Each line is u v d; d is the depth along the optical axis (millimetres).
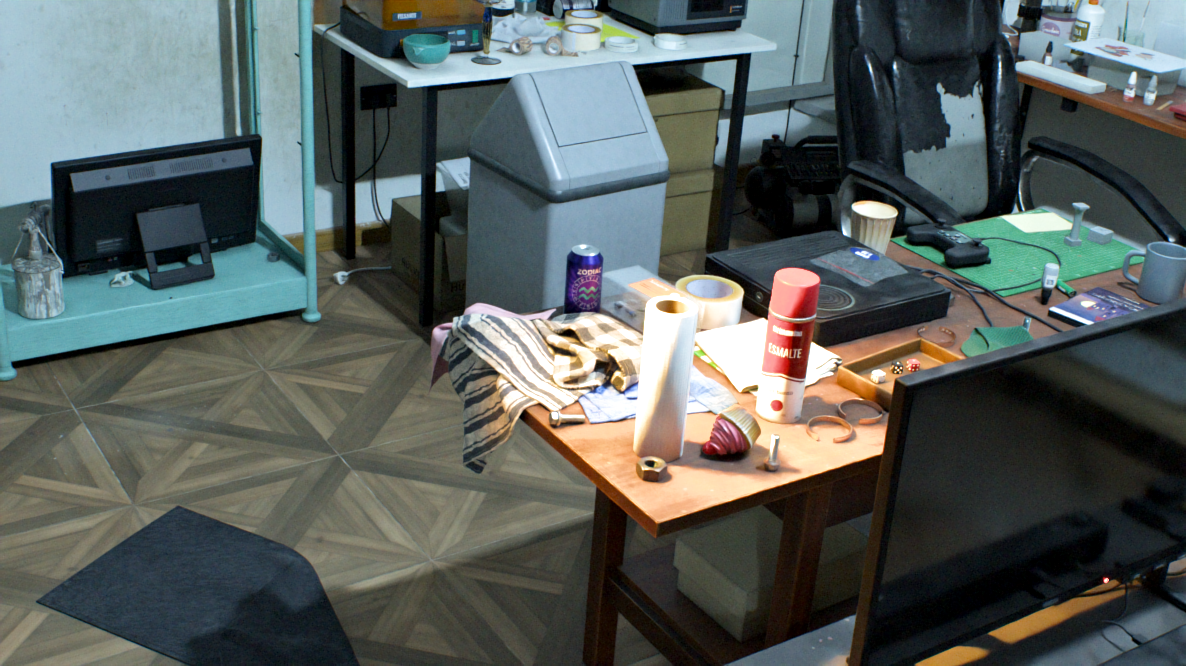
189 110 3964
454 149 4496
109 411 3397
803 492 2005
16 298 3613
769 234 4772
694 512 1814
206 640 2649
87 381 3523
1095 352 1790
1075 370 1781
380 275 4238
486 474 3259
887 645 1784
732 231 4773
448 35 3798
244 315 3804
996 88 3626
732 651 2357
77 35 3714
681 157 4439
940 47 3522
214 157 3766
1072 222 2894
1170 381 1919
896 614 1768
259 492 3124
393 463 3274
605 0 4399
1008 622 1928
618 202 3314
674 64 4056
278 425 3394
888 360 2231
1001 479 1783
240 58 3984
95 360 3626
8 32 3616
